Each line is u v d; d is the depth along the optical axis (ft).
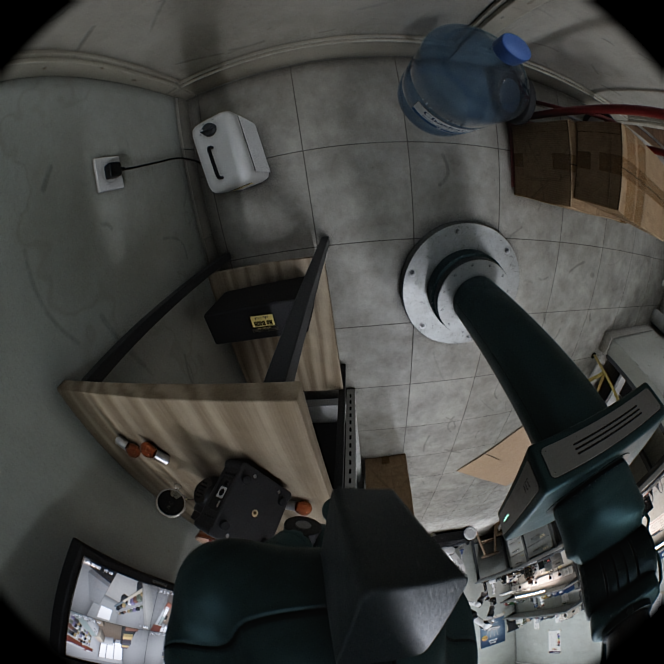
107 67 0.613
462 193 2.389
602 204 1.076
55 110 0.482
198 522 0.687
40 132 0.462
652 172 0.595
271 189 2.508
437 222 2.602
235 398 0.731
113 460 1.220
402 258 2.864
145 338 1.749
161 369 1.912
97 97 0.775
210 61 1.303
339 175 2.408
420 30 1.089
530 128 1.533
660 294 2.442
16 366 0.622
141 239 1.679
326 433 3.742
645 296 2.575
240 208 2.623
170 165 1.912
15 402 0.582
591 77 0.678
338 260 2.925
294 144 2.234
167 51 0.878
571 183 1.330
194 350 2.436
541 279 2.809
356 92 1.886
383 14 0.904
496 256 2.589
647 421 0.554
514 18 0.461
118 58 0.628
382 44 1.361
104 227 1.269
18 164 0.411
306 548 0.164
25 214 0.595
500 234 2.445
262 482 0.886
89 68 0.483
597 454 0.654
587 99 1.123
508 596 6.510
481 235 2.482
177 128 1.878
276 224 2.722
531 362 1.382
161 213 1.899
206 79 1.555
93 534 0.811
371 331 3.412
